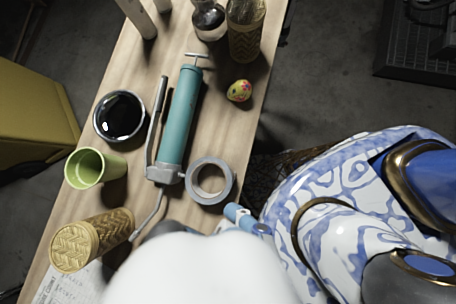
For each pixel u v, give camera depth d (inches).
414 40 44.71
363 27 52.74
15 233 54.12
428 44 44.14
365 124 48.08
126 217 13.69
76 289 13.99
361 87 49.85
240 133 14.65
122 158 15.09
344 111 49.27
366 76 50.21
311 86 51.50
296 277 11.36
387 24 47.81
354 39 52.43
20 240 53.56
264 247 2.14
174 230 2.46
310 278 11.21
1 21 69.74
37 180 56.30
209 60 16.10
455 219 9.08
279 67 53.58
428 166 9.33
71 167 12.47
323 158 13.05
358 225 7.90
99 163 14.52
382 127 47.47
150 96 16.16
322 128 49.17
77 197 15.31
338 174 12.11
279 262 2.11
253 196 38.39
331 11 54.75
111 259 14.10
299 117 50.39
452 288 4.34
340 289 7.71
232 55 15.34
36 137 42.78
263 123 51.25
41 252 14.84
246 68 15.56
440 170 8.73
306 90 51.47
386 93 48.82
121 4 13.51
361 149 12.35
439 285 4.48
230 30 12.52
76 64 62.20
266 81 15.15
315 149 23.78
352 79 50.51
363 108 48.84
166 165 12.46
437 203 9.47
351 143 13.11
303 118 50.21
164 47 16.87
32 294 14.34
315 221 9.87
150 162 14.04
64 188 15.58
